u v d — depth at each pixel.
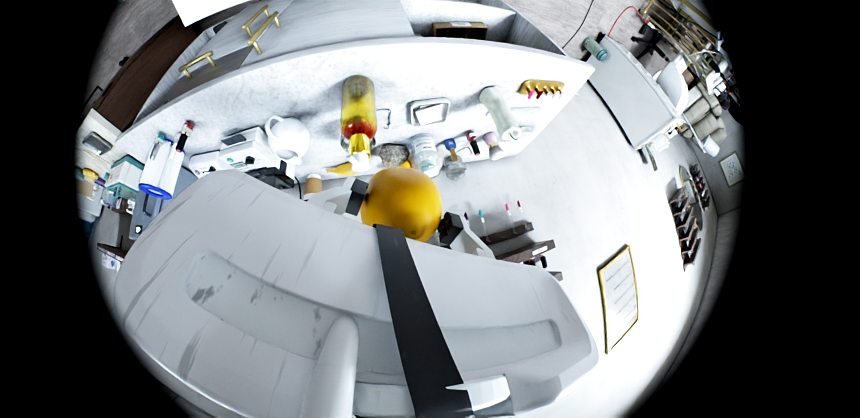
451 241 0.124
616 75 0.843
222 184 0.052
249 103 0.277
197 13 0.165
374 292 0.050
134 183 0.249
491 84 0.354
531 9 0.797
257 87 0.254
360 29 0.298
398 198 0.110
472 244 0.111
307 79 0.274
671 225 0.574
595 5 0.666
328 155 0.497
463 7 0.494
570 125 0.858
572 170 0.722
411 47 0.261
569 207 0.638
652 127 0.642
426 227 0.110
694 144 1.141
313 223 0.062
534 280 0.082
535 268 0.093
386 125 0.428
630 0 0.516
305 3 0.401
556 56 0.297
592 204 0.646
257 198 0.057
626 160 0.791
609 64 0.873
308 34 0.293
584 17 0.774
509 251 0.560
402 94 0.350
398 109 0.386
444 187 0.655
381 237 0.069
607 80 0.935
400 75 0.308
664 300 0.349
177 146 0.216
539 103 0.427
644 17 0.577
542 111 0.462
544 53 0.293
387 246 0.065
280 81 0.260
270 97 0.282
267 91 0.269
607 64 0.891
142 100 0.257
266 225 0.051
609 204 0.648
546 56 0.290
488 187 0.663
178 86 0.240
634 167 0.773
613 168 0.750
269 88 0.265
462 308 0.055
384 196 0.112
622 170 0.751
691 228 0.453
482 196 0.647
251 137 0.313
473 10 0.504
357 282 0.051
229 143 0.302
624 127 0.876
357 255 0.060
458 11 0.507
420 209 0.109
